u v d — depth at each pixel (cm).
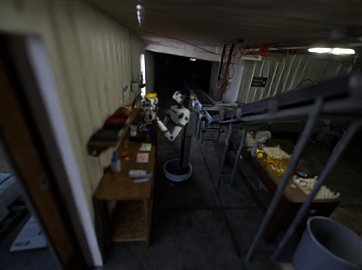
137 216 213.0
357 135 468.4
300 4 91.6
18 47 81.5
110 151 197.6
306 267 174.1
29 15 72.8
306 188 192.1
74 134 112.4
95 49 147.1
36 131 103.0
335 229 182.7
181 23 184.5
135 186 162.1
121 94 238.0
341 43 140.4
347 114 116.0
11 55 86.1
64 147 108.6
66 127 102.8
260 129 414.6
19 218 212.1
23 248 180.4
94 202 154.5
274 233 203.0
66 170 117.0
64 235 136.4
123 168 185.5
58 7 95.0
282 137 522.4
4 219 202.3
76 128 119.3
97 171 159.2
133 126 253.6
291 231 169.2
